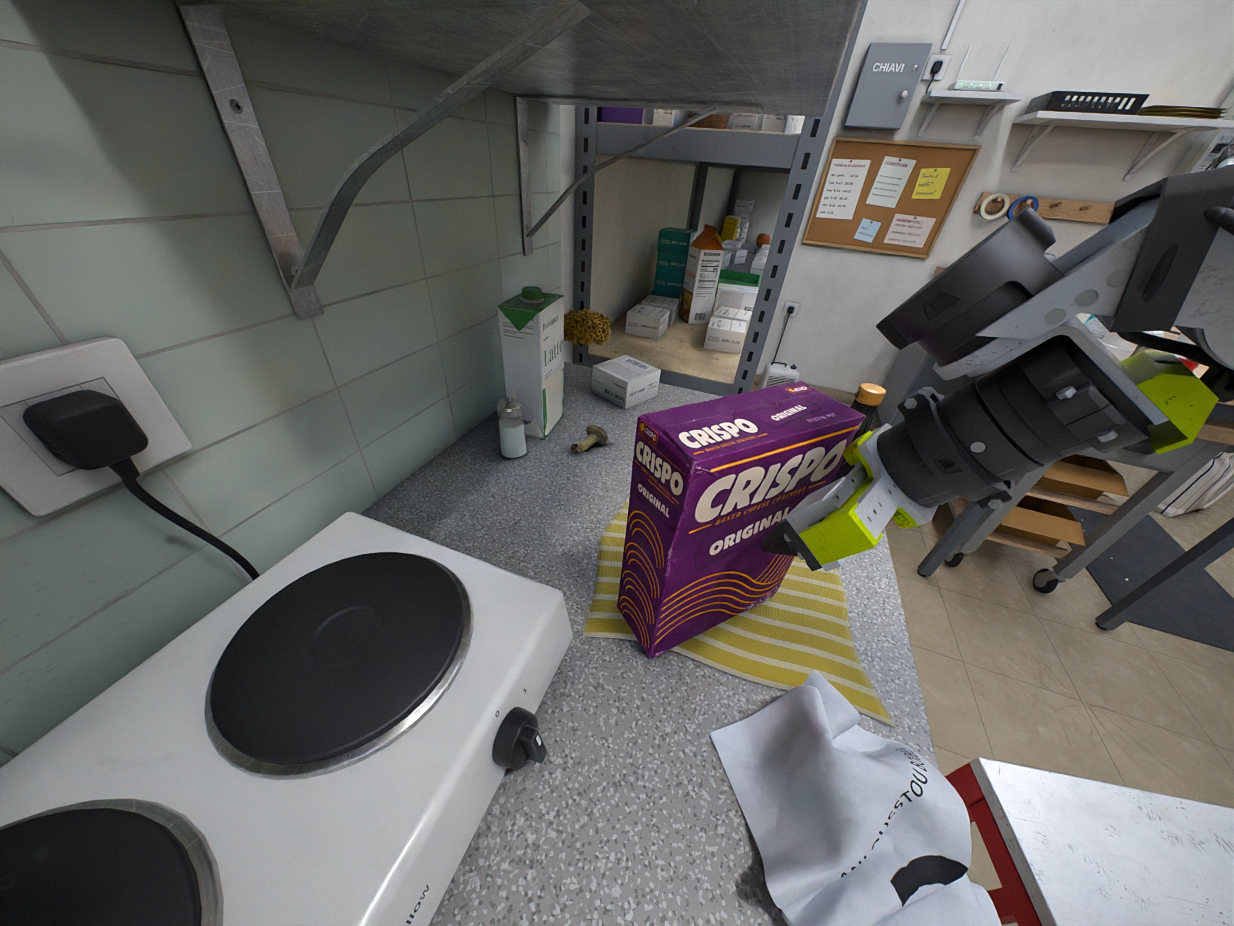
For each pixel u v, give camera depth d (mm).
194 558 330
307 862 195
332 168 347
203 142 269
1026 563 1738
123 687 251
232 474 339
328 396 400
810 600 420
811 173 614
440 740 240
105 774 217
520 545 456
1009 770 406
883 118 2002
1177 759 1155
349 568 320
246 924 179
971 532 1573
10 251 211
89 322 244
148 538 298
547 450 606
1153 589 1351
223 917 180
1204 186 133
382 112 374
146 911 173
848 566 462
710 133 632
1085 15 1683
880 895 215
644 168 1040
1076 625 1501
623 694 335
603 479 559
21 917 169
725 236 2223
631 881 248
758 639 381
